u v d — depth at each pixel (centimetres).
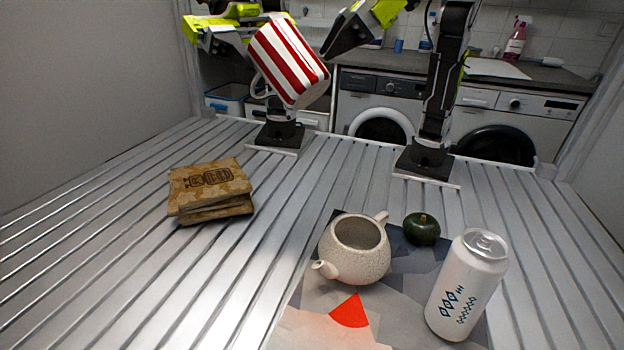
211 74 228.2
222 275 50.1
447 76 64.3
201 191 60.0
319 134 101.8
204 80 221.6
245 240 57.3
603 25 170.4
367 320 44.4
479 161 90.9
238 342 40.8
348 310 45.7
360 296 47.9
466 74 150.5
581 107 143.8
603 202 68.1
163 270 51.6
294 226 63.1
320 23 187.4
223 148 89.5
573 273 54.5
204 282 48.9
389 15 31.2
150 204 65.3
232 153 87.1
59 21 62.9
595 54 178.5
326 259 48.3
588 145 75.4
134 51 81.6
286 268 52.0
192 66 99.6
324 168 82.8
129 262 51.5
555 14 175.2
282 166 82.1
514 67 165.9
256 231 59.6
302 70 37.7
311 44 195.9
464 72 150.8
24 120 60.4
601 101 70.1
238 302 46.0
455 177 79.1
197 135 96.4
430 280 51.3
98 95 74.3
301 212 67.0
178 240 56.5
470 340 42.5
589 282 52.6
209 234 58.2
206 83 224.5
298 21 190.4
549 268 54.9
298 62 37.8
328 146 94.1
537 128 154.6
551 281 53.2
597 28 172.5
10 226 57.5
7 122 57.8
